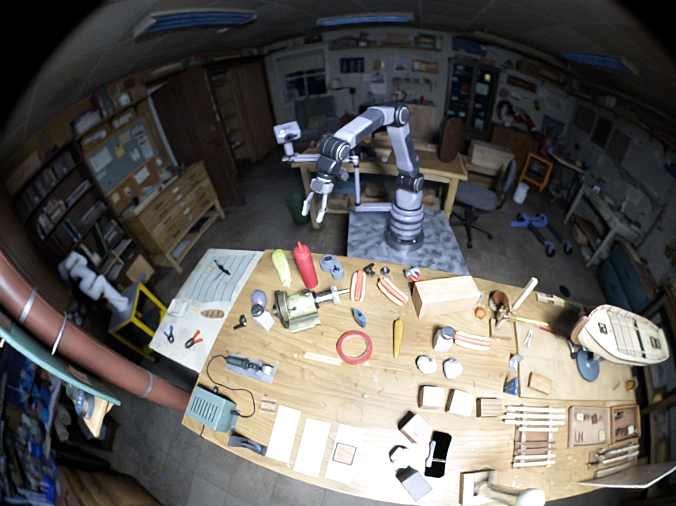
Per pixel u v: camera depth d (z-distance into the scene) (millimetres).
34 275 562
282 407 618
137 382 446
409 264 1084
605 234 1948
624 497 627
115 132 963
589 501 761
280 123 3757
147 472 1014
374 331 744
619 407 469
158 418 1271
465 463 513
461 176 1434
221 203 2661
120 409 1261
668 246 805
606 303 1672
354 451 550
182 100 1316
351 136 470
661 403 646
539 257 2018
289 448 555
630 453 360
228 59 1642
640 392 1093
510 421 537
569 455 462
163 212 1626
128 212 1324
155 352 1583
